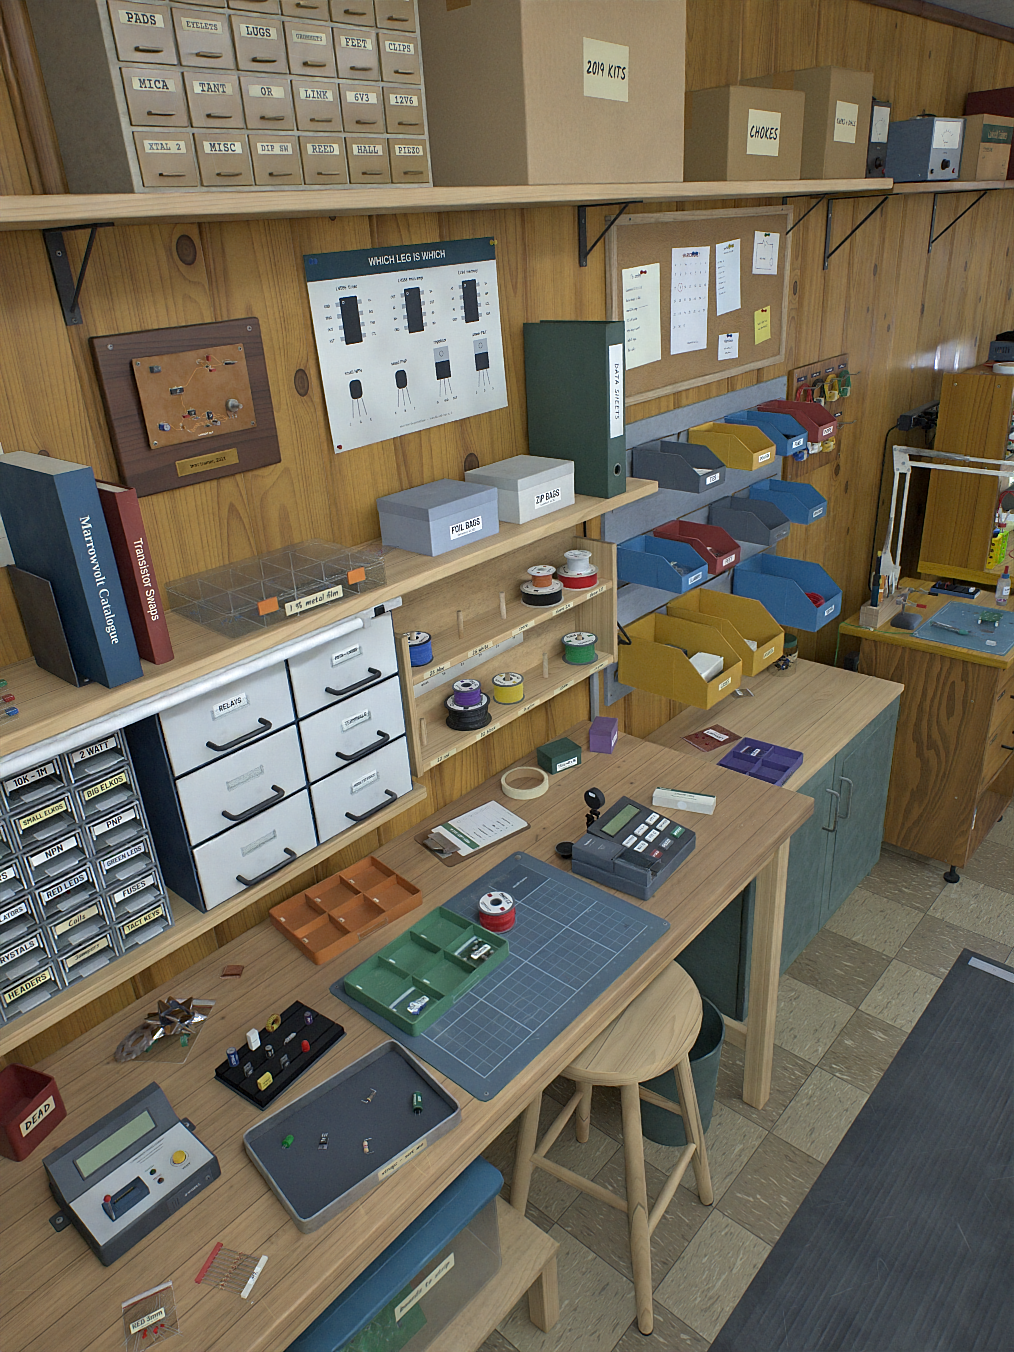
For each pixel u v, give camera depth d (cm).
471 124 132.8
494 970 143.0
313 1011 135.9
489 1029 132.5
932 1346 165.1
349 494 149.6
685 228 197.0
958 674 252.6
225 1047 132.8
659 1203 171.4
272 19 105.7
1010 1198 188.7
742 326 223.3
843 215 249.7
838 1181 194.2
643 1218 162.2
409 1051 130.1
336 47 112.4
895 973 246.3
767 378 240.6
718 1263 180.9
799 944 243.8
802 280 242.5
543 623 193.5
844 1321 169.7
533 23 123.7
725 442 209.4
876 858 277.0
